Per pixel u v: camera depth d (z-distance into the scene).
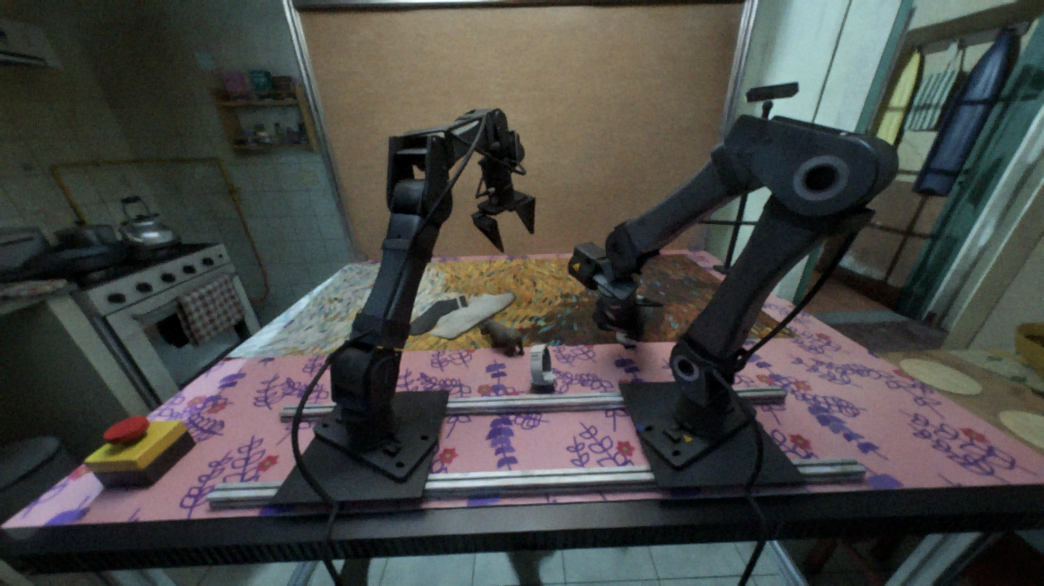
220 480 0.459
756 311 0.394
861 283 2.809
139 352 1.253
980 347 1.034
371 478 0.428
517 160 0.706
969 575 0.676
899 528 0.413
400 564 1.092
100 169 1.653
